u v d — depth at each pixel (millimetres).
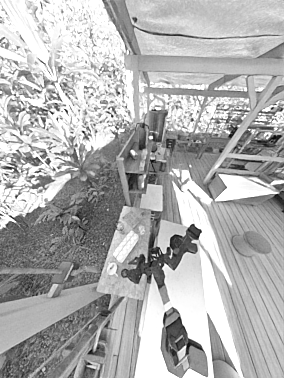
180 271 922
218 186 2328
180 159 3849
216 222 2075
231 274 1498
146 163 1013
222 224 2049
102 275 818
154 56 1302
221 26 901
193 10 798
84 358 411
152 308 763
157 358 623
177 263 605
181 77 2303
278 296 1352
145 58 1323
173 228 1201
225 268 1546
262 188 2047
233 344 1086
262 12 791
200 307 774
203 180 3012
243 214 2230
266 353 1055
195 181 2968
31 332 349
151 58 1317
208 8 766
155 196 1673
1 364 956
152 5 814
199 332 694
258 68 1275
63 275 470
